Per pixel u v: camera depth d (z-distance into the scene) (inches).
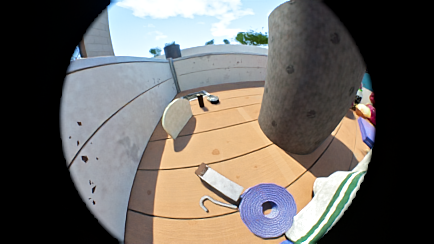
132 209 3.19
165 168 8.02
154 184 6.22
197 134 12.48
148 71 13.12
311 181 4.25
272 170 6.80
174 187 6.28
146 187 5.73
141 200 4.37
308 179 4.58
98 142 3.11
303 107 5.01
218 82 36.08
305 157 6.63
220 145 10.49
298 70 4.24
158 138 12.24
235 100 20.96
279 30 3.90
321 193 2.02
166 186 6.26
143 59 10.77
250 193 4.82
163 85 20.47
